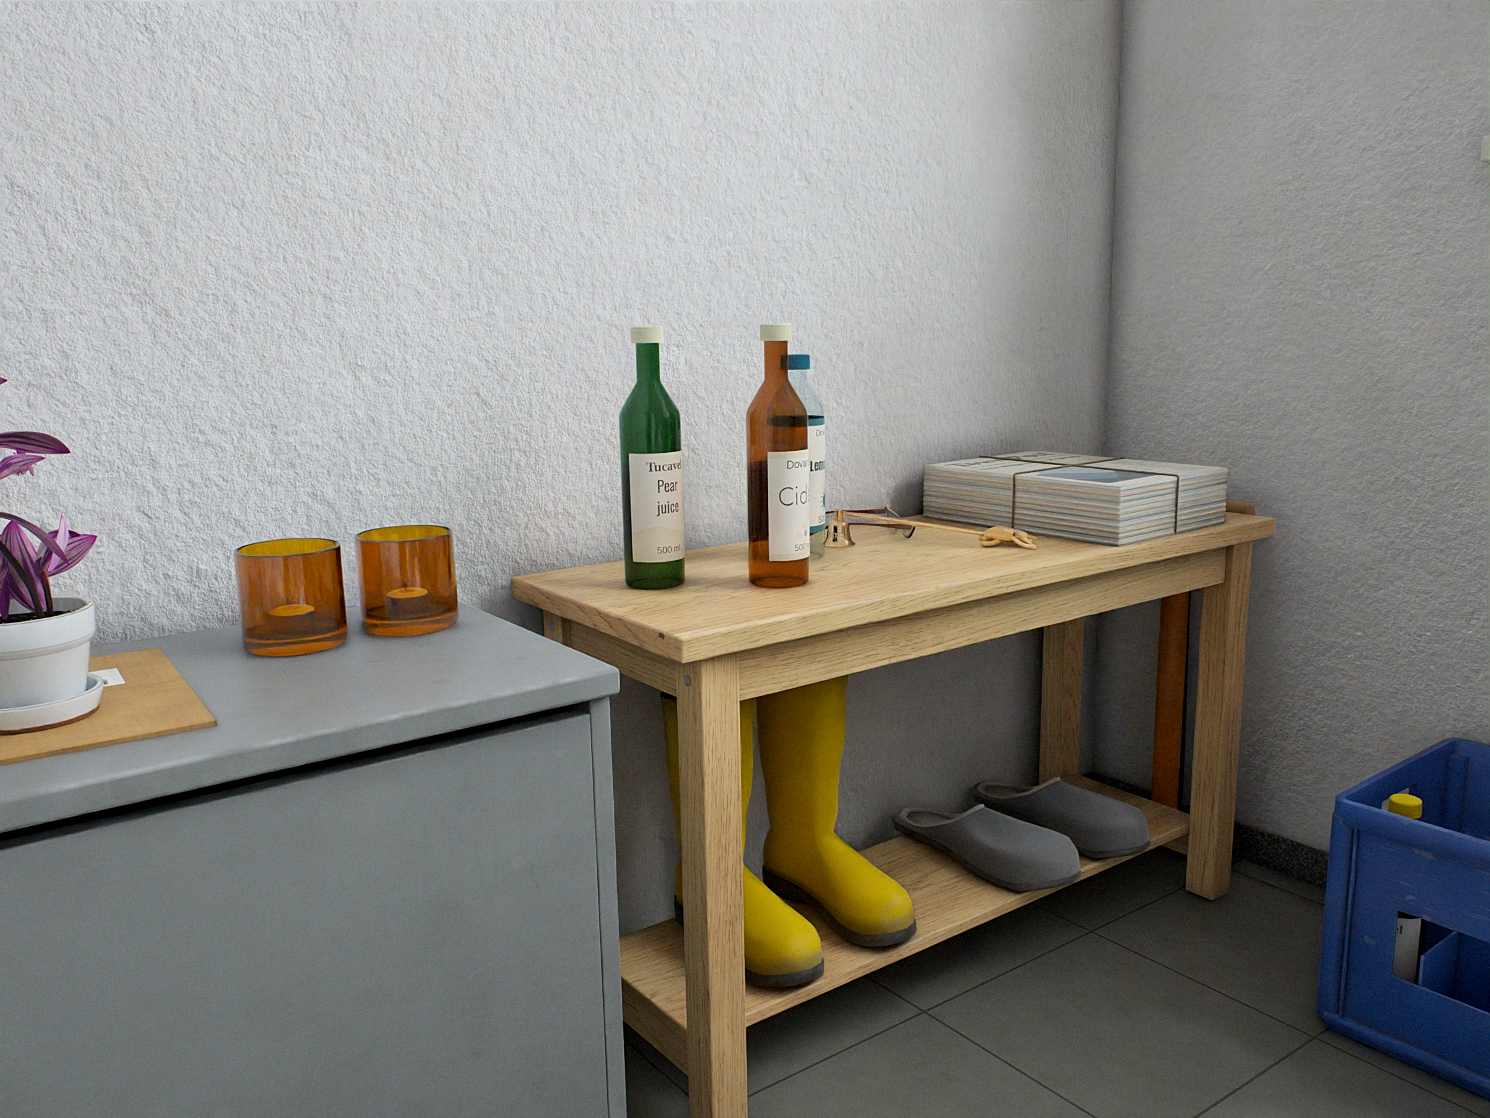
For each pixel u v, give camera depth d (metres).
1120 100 1.782
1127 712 1.917
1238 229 1.662
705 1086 1.168
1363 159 1.517
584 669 0.953
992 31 1.614
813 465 1.335
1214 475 1.512
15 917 0.738
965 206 1.633
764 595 1.193
